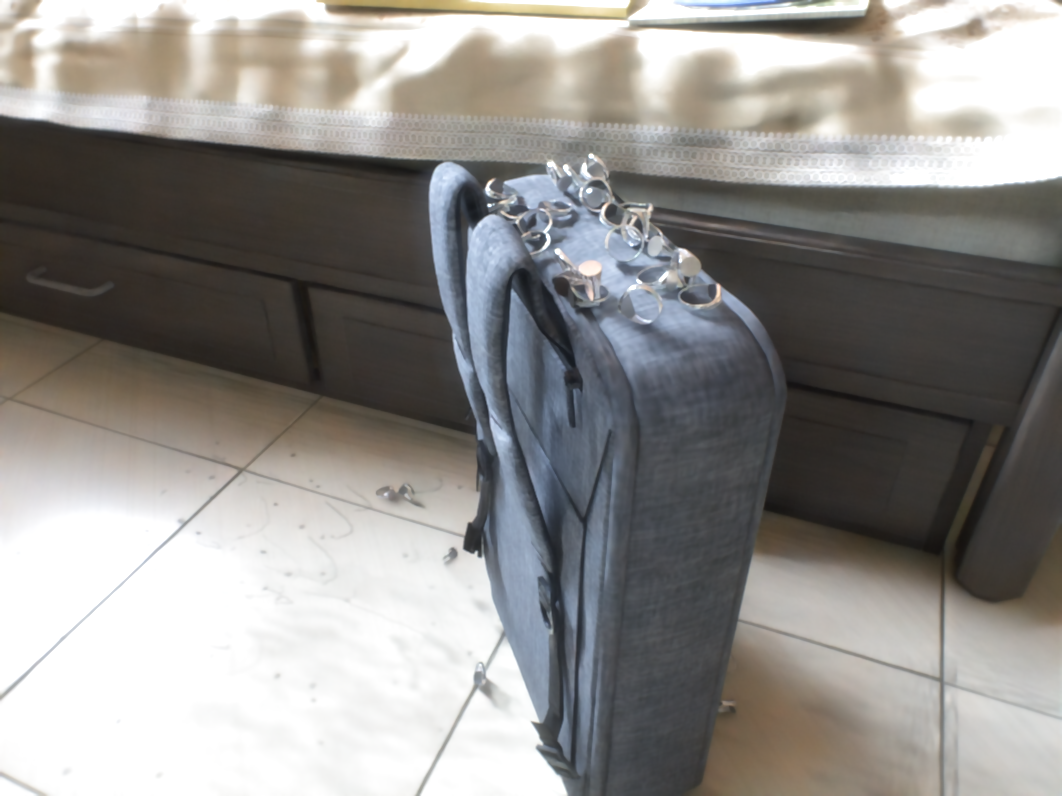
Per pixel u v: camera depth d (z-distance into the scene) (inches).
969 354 29.38
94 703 29.66
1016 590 32.28
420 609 33.08
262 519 37.34
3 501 38.39
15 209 45.37
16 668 30.88
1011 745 28.16
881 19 29.05
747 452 17.48
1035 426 28.38
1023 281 27.25
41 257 46.62
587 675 21.51
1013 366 29.01
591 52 29.99
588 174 23.57
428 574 34.59
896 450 32.30
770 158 28.91
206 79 36.40
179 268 42.82
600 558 18.66
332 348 41.66
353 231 37.19
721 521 18.49
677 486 17.34
